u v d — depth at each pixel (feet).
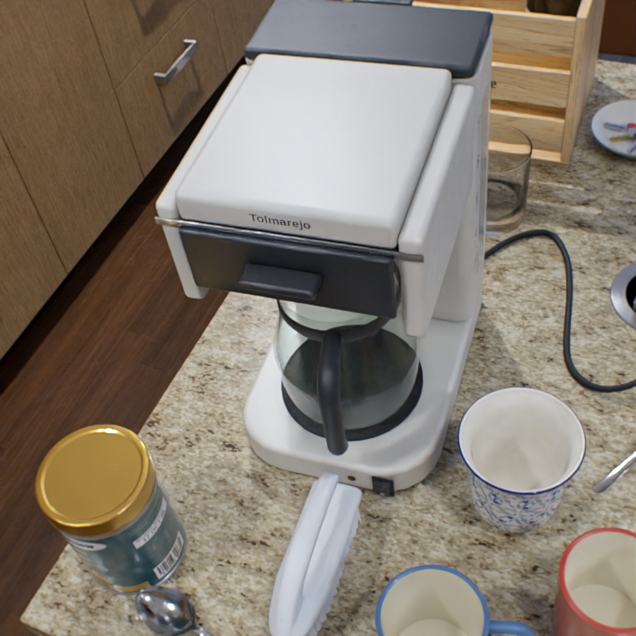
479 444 2.437
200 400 2.950
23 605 5.815
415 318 2.002
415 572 2.151
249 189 1.915
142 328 7.265
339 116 2.042
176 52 7.911
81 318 7.420
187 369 3.041
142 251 7.852
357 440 2.606
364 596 2.448
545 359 2.888
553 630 2.294
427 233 1.848
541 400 2.358
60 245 7.093
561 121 3.314
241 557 2.568
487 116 2.396
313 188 1.892
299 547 2.270
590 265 3.123
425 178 1.930
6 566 6.015
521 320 3.003
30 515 6.252
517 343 2.943
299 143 1.996
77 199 7.145
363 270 1.892
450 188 2.028
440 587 2.214
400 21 2.271
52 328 7.387
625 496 2.544
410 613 2.311
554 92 3.223
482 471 2.536
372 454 2.577
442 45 2.180
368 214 1.821
